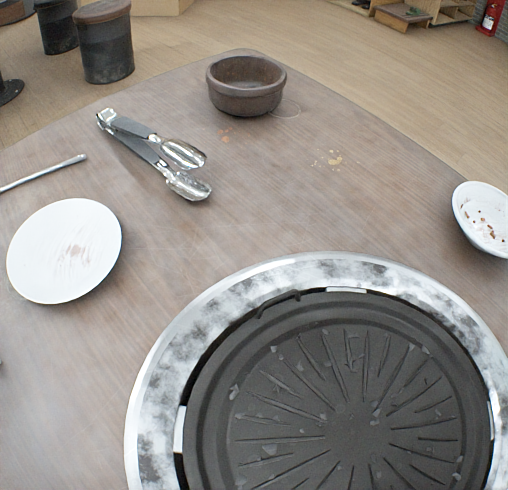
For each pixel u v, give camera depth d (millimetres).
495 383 321
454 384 330
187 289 379
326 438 287
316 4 3062
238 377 330
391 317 377
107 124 539
